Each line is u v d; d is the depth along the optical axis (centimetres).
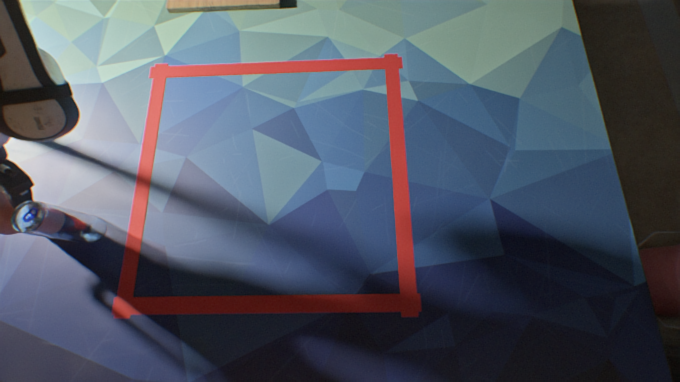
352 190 72.8
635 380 60.7
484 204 70.8
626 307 64.2
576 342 62.8
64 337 66.5
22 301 68.8
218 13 87.6
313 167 74.6
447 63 80.8
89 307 67.9
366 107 78.3
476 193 71.5
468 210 70.6
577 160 72.7
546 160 73.0
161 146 77.4
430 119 76.8
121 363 64.8
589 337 63.0
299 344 64.5
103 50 85.6
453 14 84.7
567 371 61.6
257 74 81.9
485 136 75.1
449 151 74.4
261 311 66.5
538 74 79.0
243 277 68.5
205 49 84.5
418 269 67.6
